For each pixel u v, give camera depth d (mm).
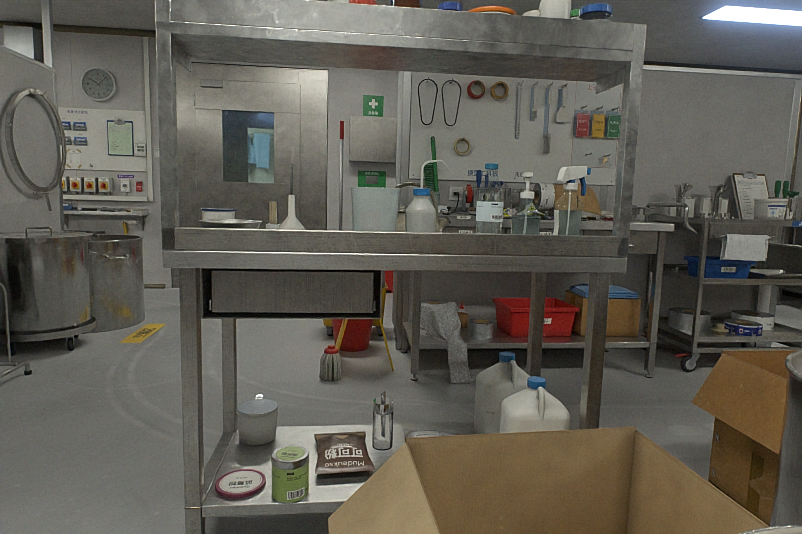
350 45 1157
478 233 1244
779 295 5197
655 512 1135
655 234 2820
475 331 2880
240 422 1583
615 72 1323
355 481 1401
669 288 3466
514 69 1328
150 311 4171
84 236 3066
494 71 1354
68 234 3118
